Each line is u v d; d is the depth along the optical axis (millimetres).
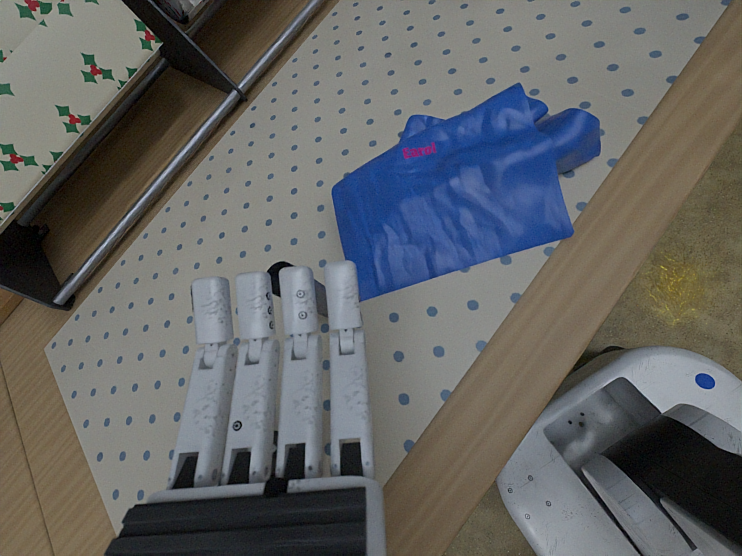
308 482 88
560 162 202
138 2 326
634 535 450
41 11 257
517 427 183
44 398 324
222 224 319
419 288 227
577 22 261
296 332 121
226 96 368
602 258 198
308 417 106
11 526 282
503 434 184
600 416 698
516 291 205
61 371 325
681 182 198
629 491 403
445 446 191
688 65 221
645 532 379
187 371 271
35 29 259
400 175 235
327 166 298
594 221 207
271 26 427
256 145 344
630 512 391
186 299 300
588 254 201
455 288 219
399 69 311
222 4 475
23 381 345
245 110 374
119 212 395
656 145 210
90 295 352
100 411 288
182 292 305
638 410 627
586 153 203
